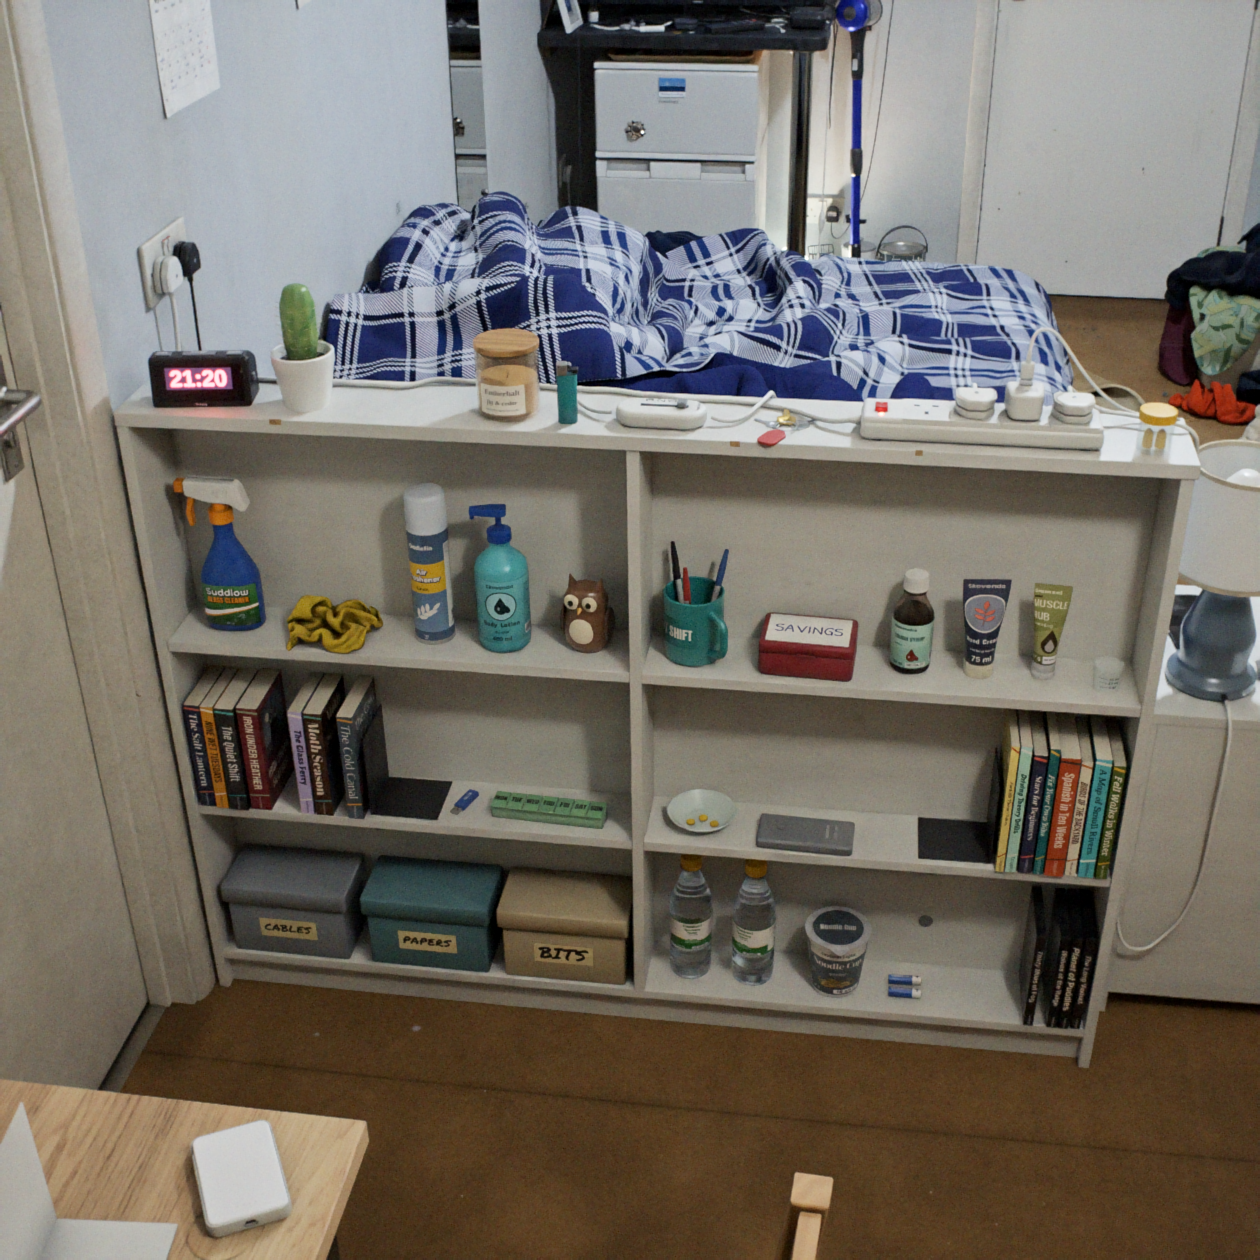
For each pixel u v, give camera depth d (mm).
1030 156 5169
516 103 4396
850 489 2120
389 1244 2146
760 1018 2474
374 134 3173
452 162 3773
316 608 2276
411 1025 2500
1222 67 4950
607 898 2442
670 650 2190
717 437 1990
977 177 5212
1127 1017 2495
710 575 2213
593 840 2327
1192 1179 2221
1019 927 2437
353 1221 2179
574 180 5318
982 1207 2188
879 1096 2364
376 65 3155
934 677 2158
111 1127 1361
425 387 2140
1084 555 2118
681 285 3702
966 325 3481
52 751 2180
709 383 2859
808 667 2148
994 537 2124
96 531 2127
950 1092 2369
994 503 2100
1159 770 2277
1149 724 2097
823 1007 2421
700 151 4732
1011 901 2415
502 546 2164
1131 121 5070
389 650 2233
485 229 3273
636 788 2268
